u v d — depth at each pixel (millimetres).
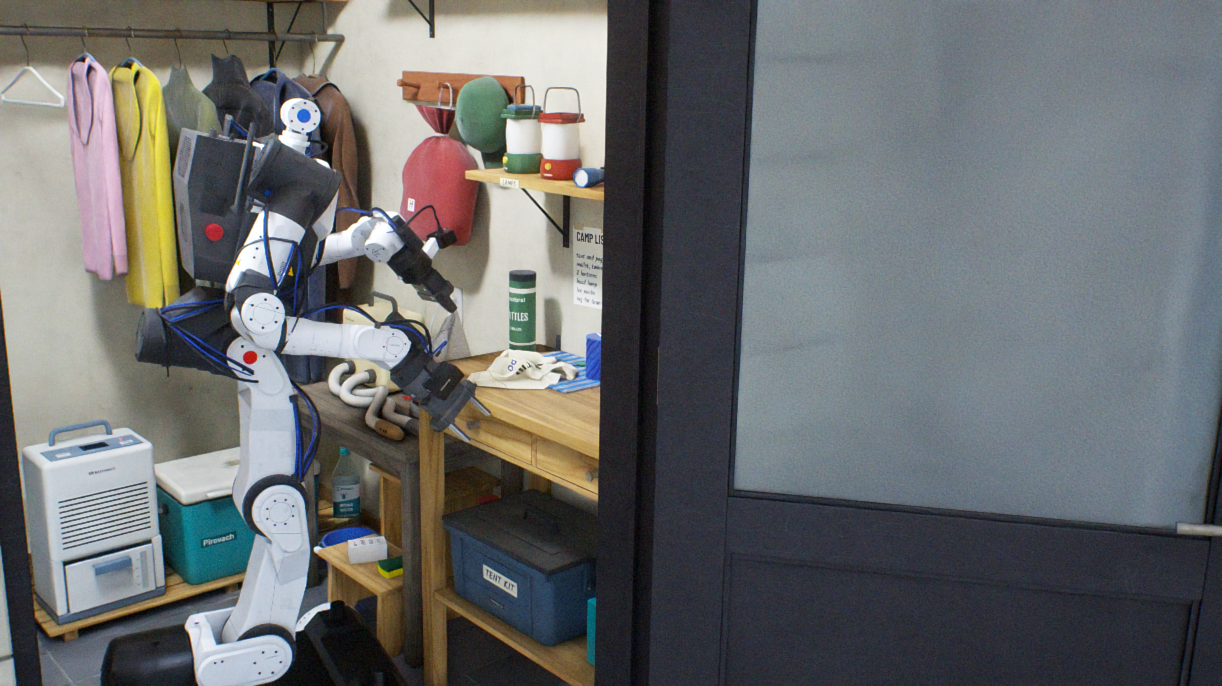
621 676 1944
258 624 2592
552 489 3154
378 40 3488
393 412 3142
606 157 1786
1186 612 1658
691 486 1753
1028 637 1713
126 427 3715
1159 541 1633
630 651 1898
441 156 3104
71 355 3558
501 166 3057
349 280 3595
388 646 3139
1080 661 1706
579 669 2575
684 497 1759
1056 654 1711
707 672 1818
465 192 3104
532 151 2775
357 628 2899
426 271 2782
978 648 1733
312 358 3524
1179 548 1630
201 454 3902
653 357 1771
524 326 2955
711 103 1617
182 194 2350
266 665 2572
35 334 3477
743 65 1596
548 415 2491
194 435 3873
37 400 3517
